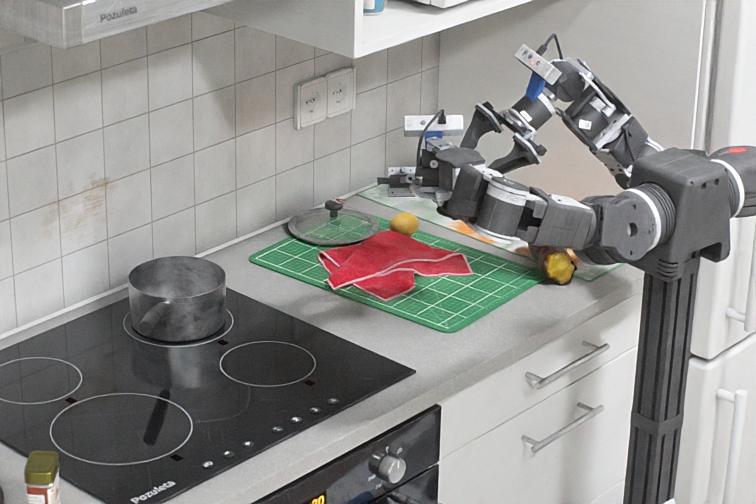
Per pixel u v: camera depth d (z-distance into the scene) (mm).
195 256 3283
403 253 3267
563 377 3229
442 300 3144
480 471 3116
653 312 2911
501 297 3159
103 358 2922
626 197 2781
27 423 2729
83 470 2613
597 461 3411
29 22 2326
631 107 3361
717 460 3572
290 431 2728
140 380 2859
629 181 2846
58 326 3019
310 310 3107
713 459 3557
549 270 3198
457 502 3091
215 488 2590
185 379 2866
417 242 3312
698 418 3480
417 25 2908
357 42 2803
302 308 3113
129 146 3084
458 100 3644
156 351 2948
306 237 3348
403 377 2890
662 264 2806
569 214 2654
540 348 3144
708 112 3275
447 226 3432
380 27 2895
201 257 3289
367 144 3554
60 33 2289
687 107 3275
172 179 3184
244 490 2591
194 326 2971
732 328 3451
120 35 2995
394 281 3193
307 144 3423
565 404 3262
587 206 2701
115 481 2588
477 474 3112
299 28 2870
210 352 2949
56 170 2977
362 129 3530
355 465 2772
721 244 2865
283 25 2892
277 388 2846
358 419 2777
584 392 3300
